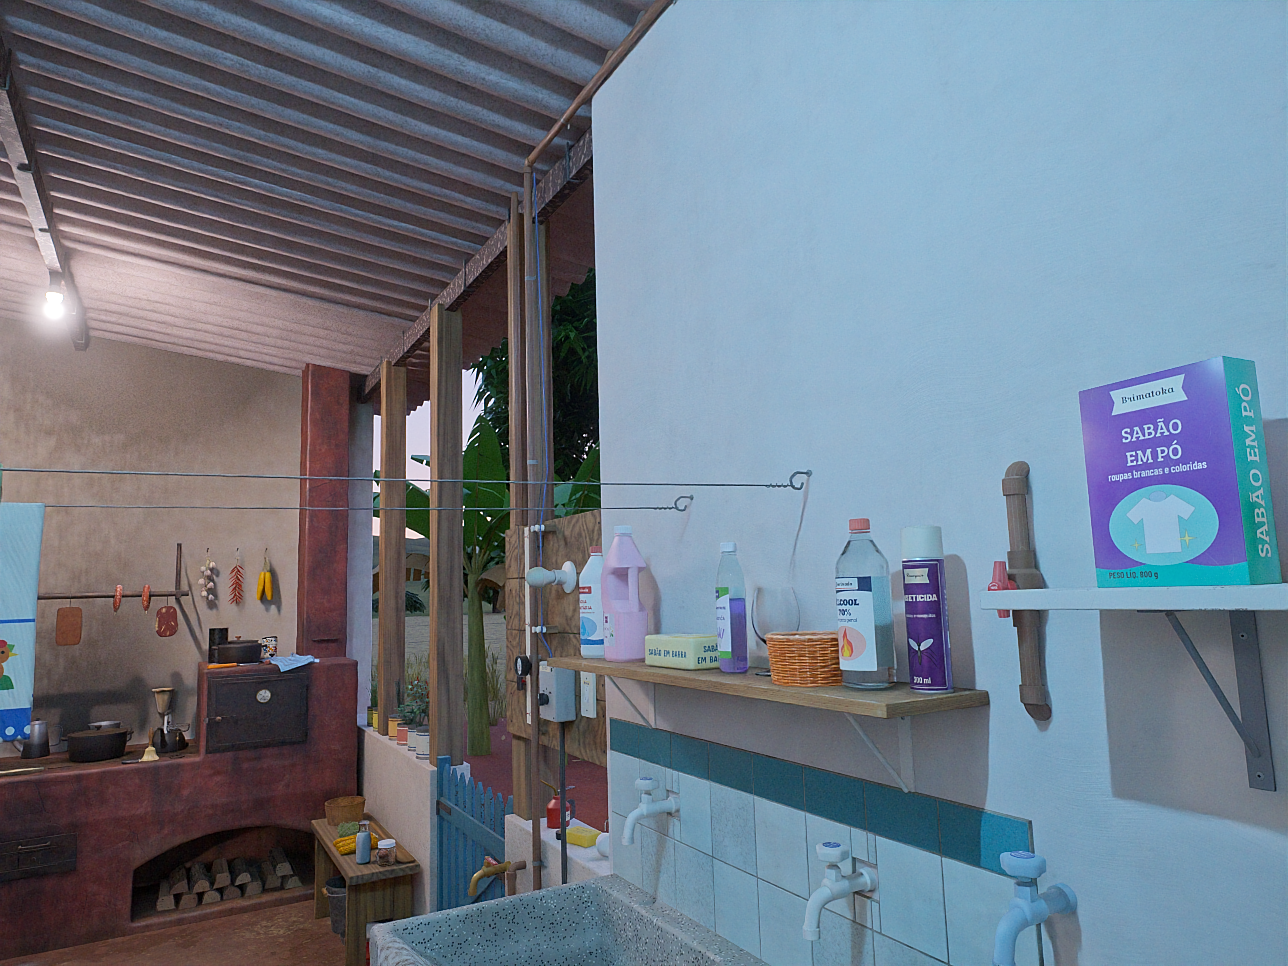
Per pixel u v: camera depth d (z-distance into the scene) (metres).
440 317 3.823
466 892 3.246
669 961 1.721
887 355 1.358
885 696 1.135
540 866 2.473
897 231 1.349
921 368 1.295
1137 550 0.882
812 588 1.495
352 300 4.184
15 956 3.816
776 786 1.547
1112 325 1.034
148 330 4.715
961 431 1.225
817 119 1.529
